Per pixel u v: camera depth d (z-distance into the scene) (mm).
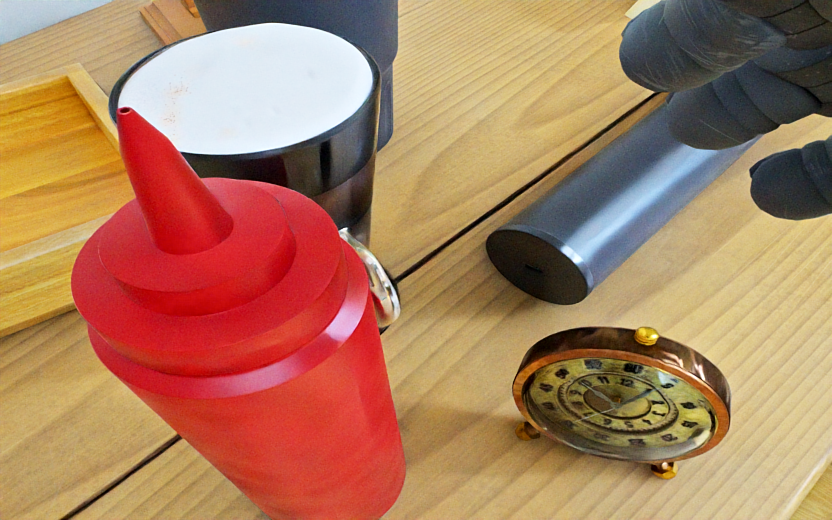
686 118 106
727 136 105
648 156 309
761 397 277
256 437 145
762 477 255
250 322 118
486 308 313
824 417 270
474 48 462
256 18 288
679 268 324
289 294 122
